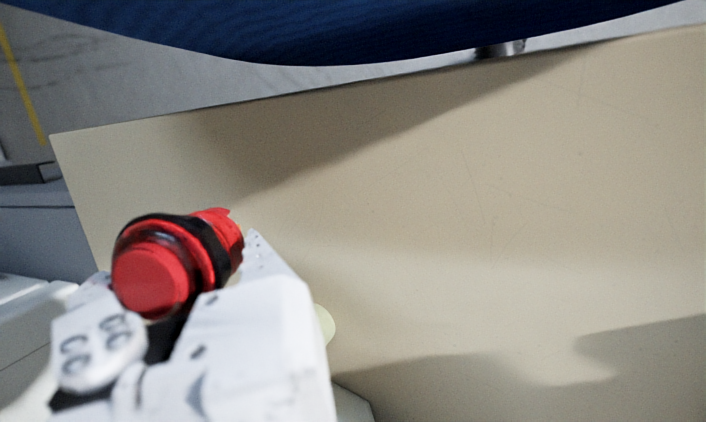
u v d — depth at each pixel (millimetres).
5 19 1487
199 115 244
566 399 198
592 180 159
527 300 189
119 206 318
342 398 257
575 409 197
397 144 191
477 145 174
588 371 187
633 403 183
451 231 194
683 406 173
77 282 441
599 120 151
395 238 210
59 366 89
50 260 453
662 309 163
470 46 286
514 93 161
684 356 166
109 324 98
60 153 330
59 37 1380
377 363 248
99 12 151
